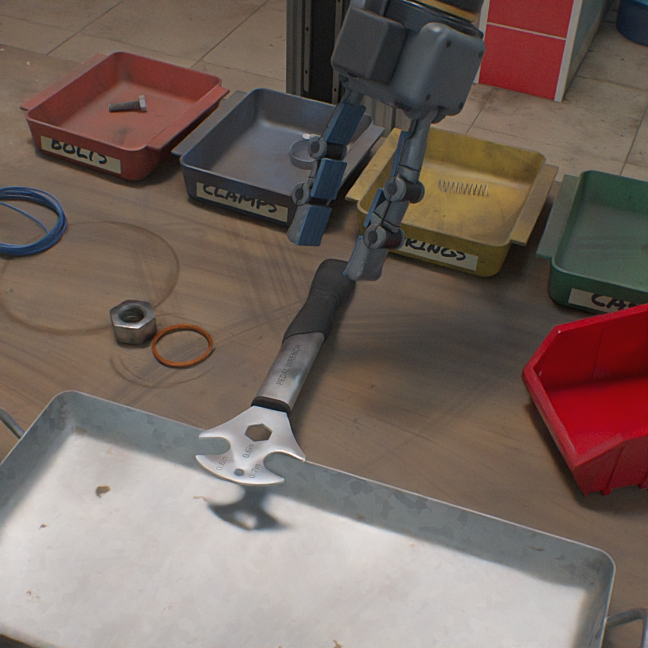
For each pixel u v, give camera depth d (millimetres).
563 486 659
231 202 861
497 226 864
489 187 908
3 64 1059
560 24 2655
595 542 627
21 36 2984
